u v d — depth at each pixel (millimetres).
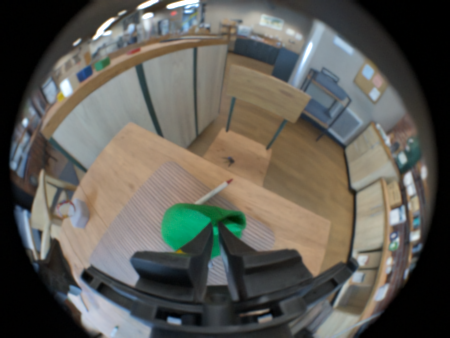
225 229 91
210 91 884
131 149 236
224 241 74
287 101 402
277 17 1863
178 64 447
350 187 1151
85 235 121
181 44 362
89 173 186
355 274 449
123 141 243
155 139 256
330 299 451
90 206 155
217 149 614
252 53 3458
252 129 1380
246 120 1447
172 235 142
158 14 2461
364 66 439
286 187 1076
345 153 1494
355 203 1038
